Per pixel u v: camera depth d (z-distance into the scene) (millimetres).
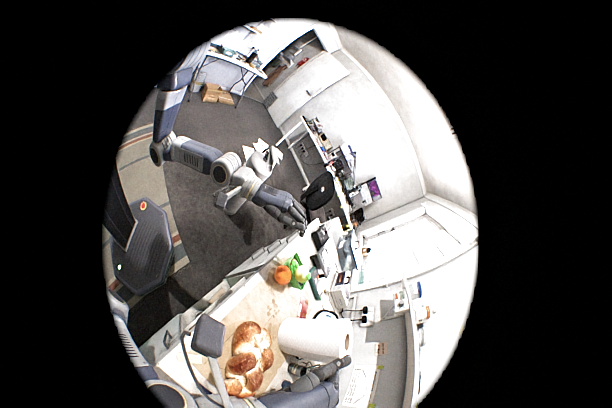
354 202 2344
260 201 303
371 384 325
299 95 1898
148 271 398
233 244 1165
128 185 371
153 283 412
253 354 255
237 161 285
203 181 1018
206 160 243
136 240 354
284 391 100
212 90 953
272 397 89
